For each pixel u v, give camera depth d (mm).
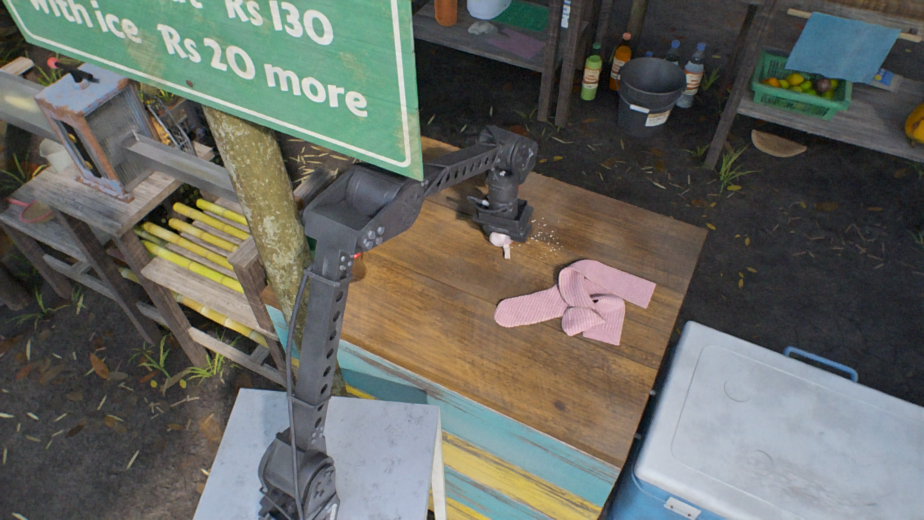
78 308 2320
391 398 1283
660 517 1295
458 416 1186
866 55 2091
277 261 994
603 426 1038
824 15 2078
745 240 2499
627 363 1114
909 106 2512
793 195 2662
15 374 2146
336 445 1033
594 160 2821
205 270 1680
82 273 2135
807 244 2484
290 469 815
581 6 2511
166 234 1768
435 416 1064
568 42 2648
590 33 3179
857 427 1247
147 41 719
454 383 1093
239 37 639
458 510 1601
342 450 1027
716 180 2728
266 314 1522
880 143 2368
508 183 1132
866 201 2634
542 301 1191
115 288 1962
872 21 2071
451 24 3057
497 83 3213
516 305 1190
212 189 1502
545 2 3741
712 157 2707
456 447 1302
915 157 2327
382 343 1147
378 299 1212
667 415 1268
